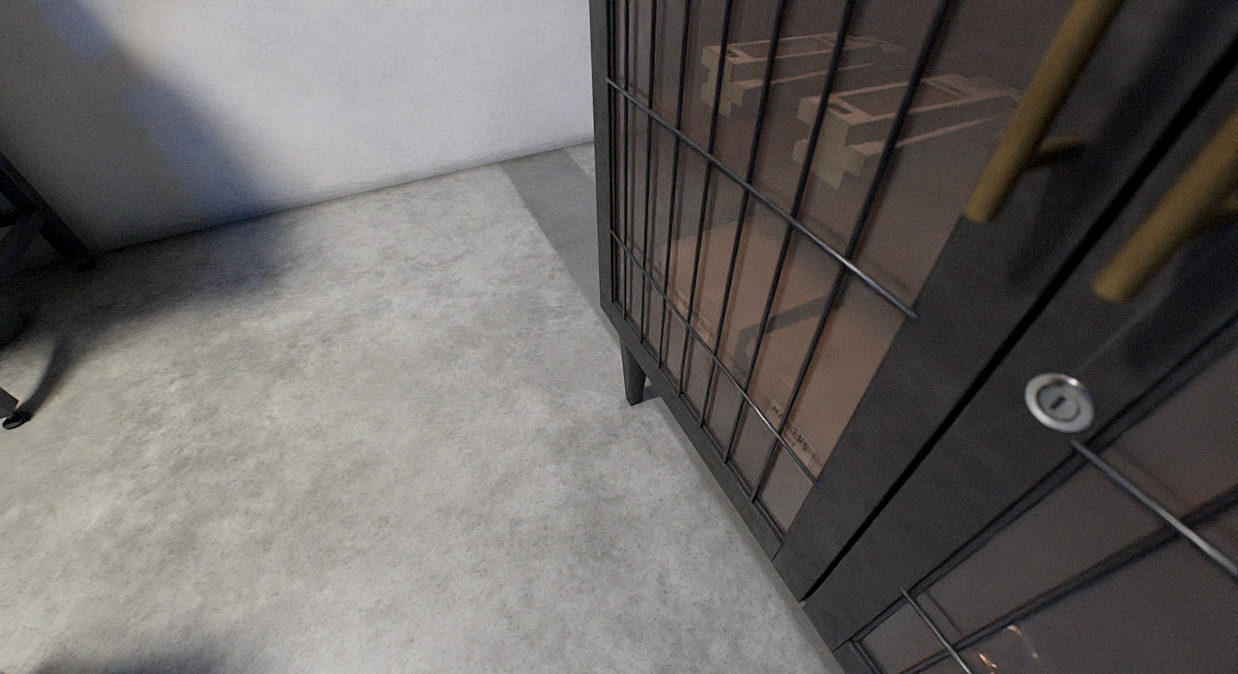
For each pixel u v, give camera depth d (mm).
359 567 746
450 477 851
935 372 275
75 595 716
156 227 1342
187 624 690
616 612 702
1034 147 165
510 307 1151
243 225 1403
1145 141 168
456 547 768
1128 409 200
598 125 601
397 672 651
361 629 687
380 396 974
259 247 1327
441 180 1567
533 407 953
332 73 1296
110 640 676
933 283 259
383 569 744
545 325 1109
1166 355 180
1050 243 204
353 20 1244
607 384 991
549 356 1044
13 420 923
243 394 978
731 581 730
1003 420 246
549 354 1048
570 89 1599
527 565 748
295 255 1300
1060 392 216
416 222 1402
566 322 1115
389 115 1420
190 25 1119
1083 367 206
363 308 1153
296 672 651
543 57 1500
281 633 683
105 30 1064
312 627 689
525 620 695
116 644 672
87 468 864
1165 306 176
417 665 657
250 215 1427
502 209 1444
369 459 876
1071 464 226
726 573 738
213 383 998
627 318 736
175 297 1186
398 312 1142
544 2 1405
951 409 273
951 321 257
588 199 1478
